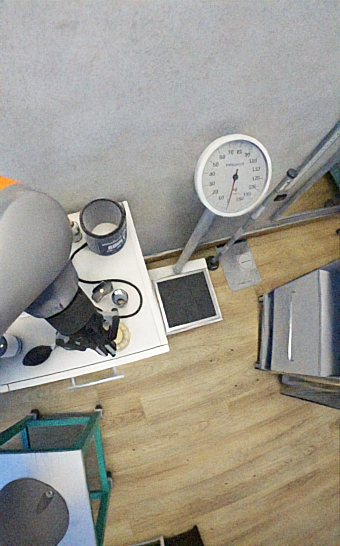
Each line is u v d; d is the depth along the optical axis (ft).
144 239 3.938
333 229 5.688
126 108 1.579
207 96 1.638
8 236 0.749
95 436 3.520
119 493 3.835
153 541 3.578
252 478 4.066
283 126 2.133
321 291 3.056
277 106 1.862
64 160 1.877
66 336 1.479
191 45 1.233
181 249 4.818
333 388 3.029
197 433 4.250
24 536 1.523
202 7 1.031
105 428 4.149
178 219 3.589
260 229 5.086
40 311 1.107
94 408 4.230
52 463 2.214
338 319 2.974
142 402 4.334
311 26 1.201
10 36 0.931
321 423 4.434
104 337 1.510
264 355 4.364
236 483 4.025
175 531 3.701
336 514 3.915
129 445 4.100
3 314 0.767
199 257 5.157
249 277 5.125
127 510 3.756
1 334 0.813
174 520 3.760
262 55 1.371
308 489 4.046
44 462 2.208
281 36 1.251
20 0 0.809
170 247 4.640
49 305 1.101
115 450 4.053
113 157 2.025
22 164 1.757
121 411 4.258
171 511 3.806
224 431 4.291
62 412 4.153
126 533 3.629
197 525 3.757
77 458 2.255
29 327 2.224
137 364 4.512
